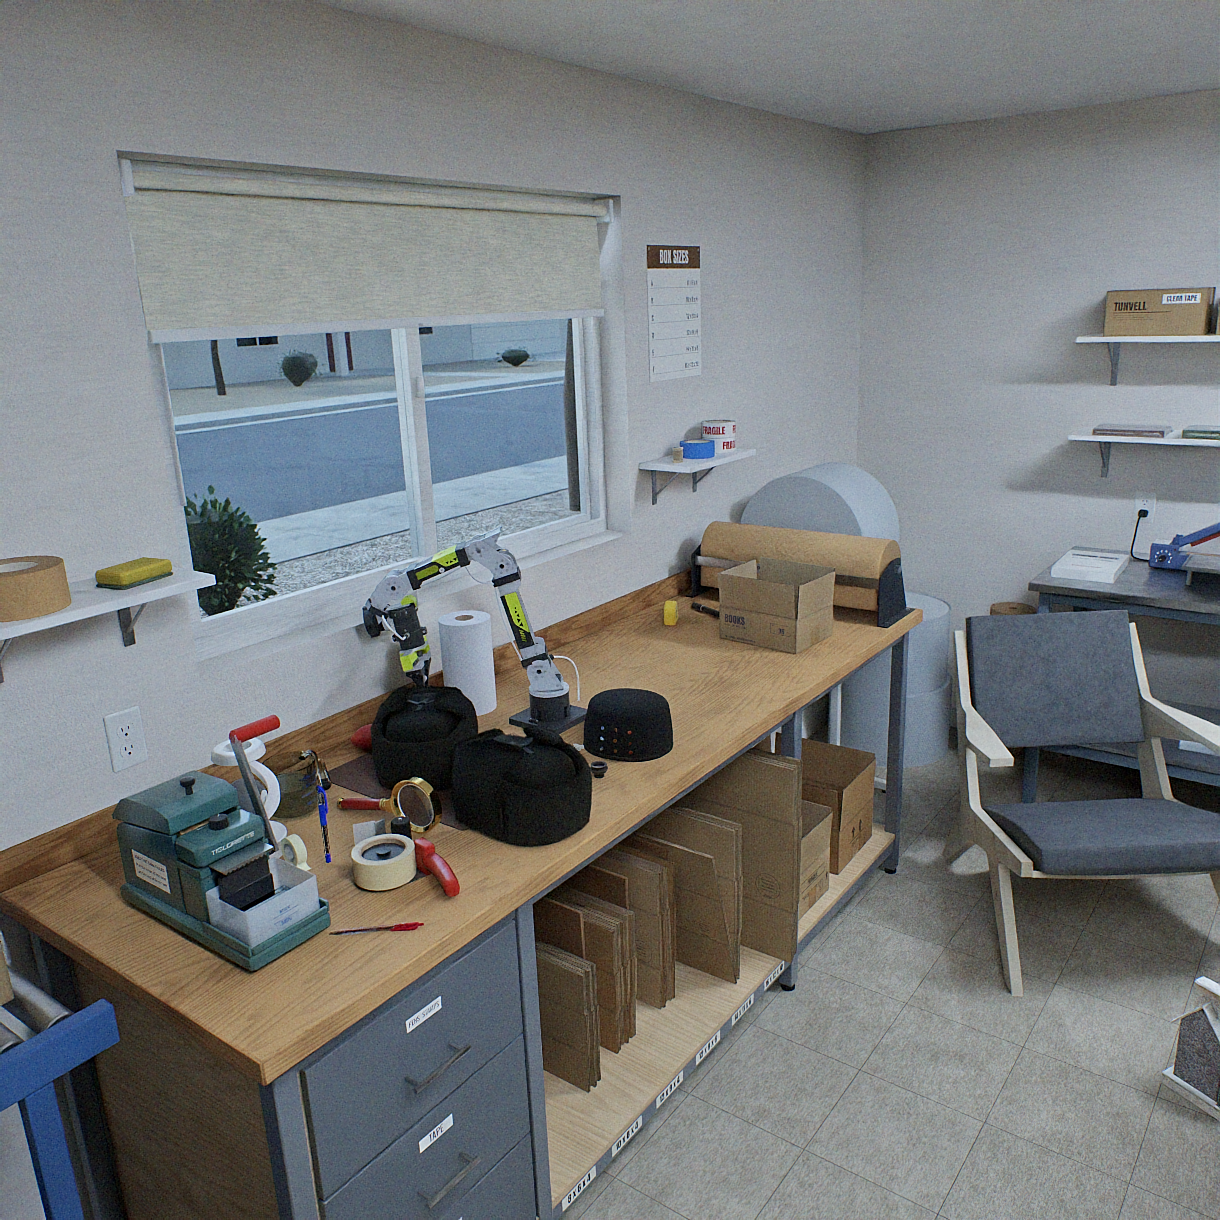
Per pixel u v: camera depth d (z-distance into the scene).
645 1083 2.355
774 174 3.633
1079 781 4.021
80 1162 2.038
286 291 2.196
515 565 2.381
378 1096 1.606
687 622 3.166
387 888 1.760
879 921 3.181
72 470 1.836
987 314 4.060
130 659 1.974
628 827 2.022
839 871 3.164
